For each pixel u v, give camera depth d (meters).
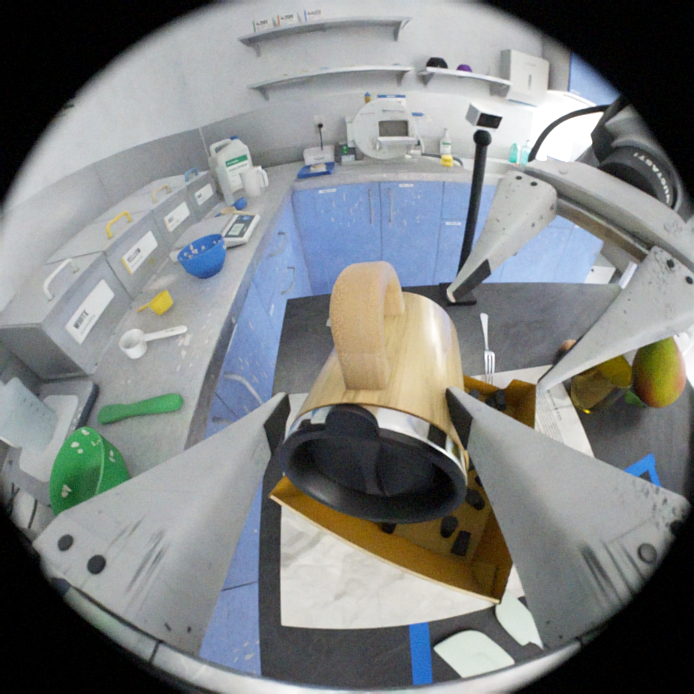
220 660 0.196
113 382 0.353
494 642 0.139
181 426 0.293
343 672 0.139
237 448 0.068
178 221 0.678
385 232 1.202
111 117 0.488
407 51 0.829
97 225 0.500
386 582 0.205
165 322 0.437
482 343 0.391
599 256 1.442
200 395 0.329
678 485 0.165
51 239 0.411
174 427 0.292
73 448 0.209
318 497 0.134
